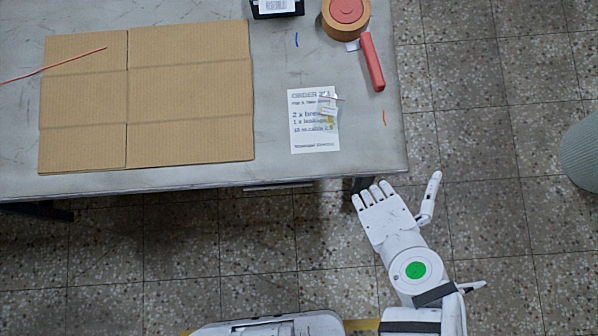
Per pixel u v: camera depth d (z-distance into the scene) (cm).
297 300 170.0
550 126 180.3
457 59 187.3
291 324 146.4
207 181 96.3
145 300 171.8
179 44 102.1
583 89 182.9
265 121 98.5
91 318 171.1
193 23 103.0
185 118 98.5
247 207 177.7
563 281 168.2
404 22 191.4
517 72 185.3
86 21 104.8
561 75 184.4
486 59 186.9
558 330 164.9
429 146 180.2
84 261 175.5
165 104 99.3
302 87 99.8
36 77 102.4
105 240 176.9
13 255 176.8
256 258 173.6
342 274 171.3
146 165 96.6
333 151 96.7
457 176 177.5
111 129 98.5
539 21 189.5
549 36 188.0
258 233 175.5
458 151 179.5
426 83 185.6
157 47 102.1
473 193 175.9
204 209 178.1
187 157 96.7
